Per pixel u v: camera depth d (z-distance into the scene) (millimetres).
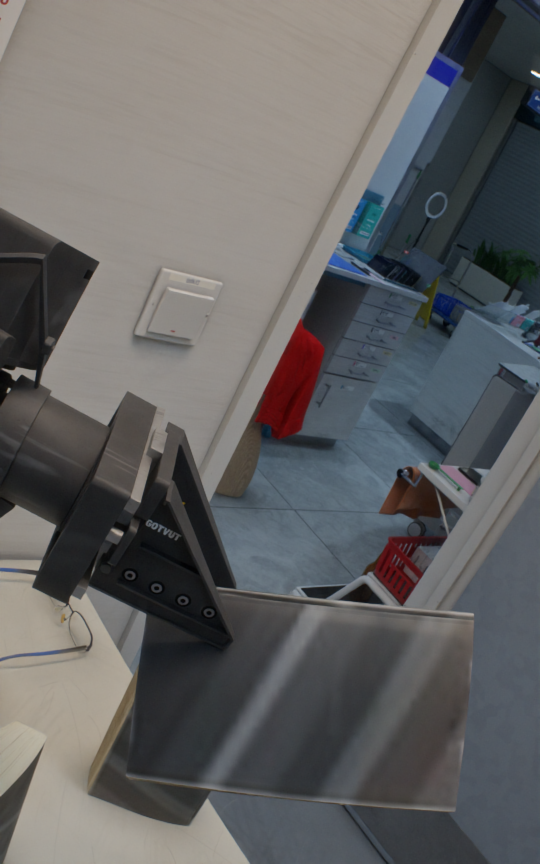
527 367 3563
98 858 694
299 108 862
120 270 870
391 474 4195
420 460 4584
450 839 1743
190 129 810
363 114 911
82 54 697
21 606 952
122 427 395
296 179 920
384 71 887
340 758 410
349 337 3681
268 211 928
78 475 373
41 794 729
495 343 4615
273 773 408
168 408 1026
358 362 3812
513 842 1621
